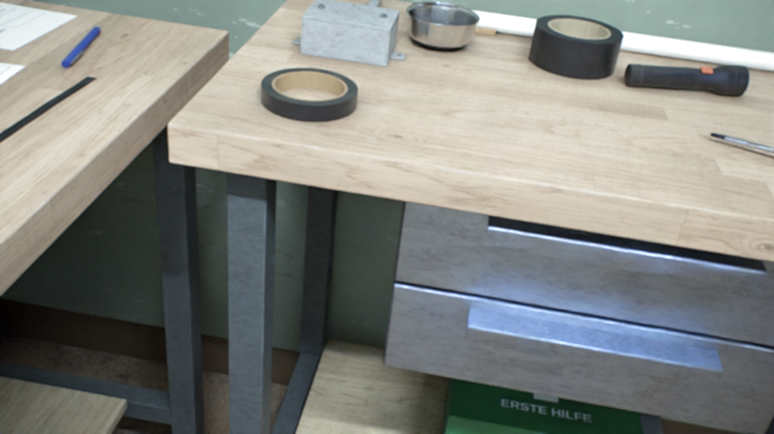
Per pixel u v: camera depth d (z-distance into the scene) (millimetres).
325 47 953
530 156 781
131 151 813
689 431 1584
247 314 923
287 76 853
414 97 881
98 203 1517
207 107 802
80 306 1668
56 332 1713
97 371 1671
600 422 1236
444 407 1408
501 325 849
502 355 900
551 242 772
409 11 1034
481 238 822
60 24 1018
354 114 825
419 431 1353
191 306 1225
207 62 1001
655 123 887
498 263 835
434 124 824
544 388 916
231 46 1304
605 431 1221
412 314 889
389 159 746
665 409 905
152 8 1291
